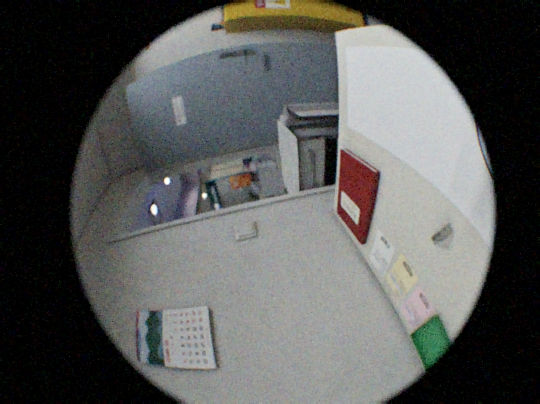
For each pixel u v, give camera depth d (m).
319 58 1.214
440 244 0.298
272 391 0.343
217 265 0.681
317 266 0.652
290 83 1.320
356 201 0.597
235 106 1.338
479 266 0.183
